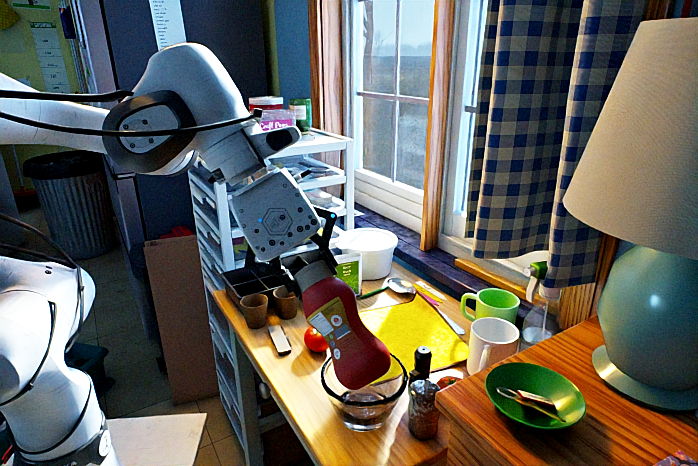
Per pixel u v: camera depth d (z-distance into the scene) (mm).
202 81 546
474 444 536
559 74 752
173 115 534
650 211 419
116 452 820
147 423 884
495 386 543
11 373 516
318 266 630
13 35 3835
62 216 2840
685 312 475
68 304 630
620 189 442
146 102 526
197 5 1662
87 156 3092
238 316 1020
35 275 627
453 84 1098
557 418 489
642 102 427
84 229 2914
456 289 1083
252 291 1083
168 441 842
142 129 528
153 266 1503
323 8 1452
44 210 2859
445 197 1207
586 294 815
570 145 661
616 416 519
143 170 549
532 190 805
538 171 797
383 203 1500
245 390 1202
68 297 636
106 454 706
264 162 594
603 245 769
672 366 500
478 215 823
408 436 695
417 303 1052
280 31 1752
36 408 594
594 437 491
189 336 1638
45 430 620
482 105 848
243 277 1135
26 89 577
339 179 1266
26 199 4012
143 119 526
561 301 886
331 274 638
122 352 2033
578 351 633
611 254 764
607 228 453
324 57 1507
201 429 868
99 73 1571
